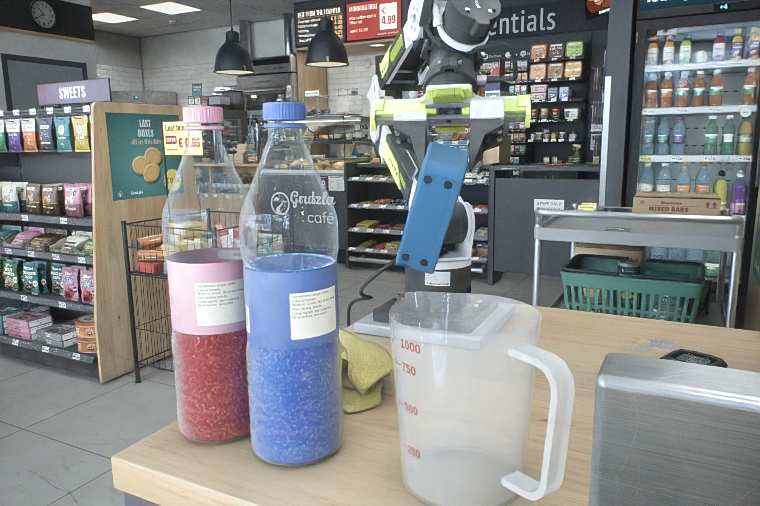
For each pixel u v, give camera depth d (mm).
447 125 726
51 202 3070
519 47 7112
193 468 489
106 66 9555
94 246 2834
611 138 3452
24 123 3198
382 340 795
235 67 6415
